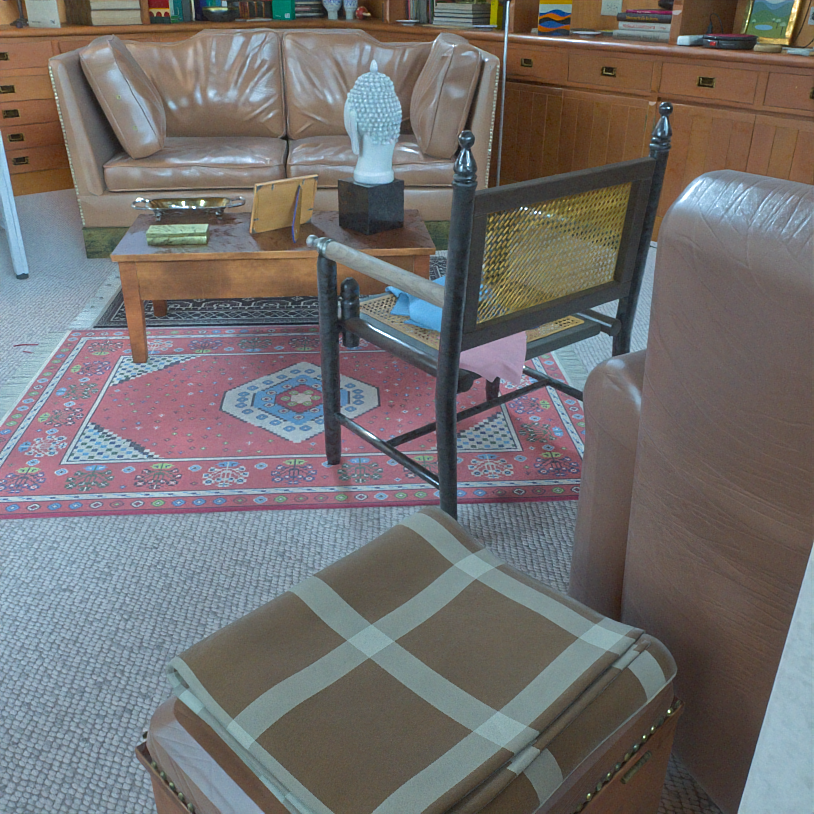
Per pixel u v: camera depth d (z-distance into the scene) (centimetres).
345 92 361.2
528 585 95.1
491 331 153.8
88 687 135.0
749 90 312.0
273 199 245.2
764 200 76.3
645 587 102.6
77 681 136.1
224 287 238.1
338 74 359.9
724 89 319.4
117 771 120.9
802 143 302.3
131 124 316.1
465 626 89.2
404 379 236.8
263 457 198.3
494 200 139.4
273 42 359.5
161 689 134.7
